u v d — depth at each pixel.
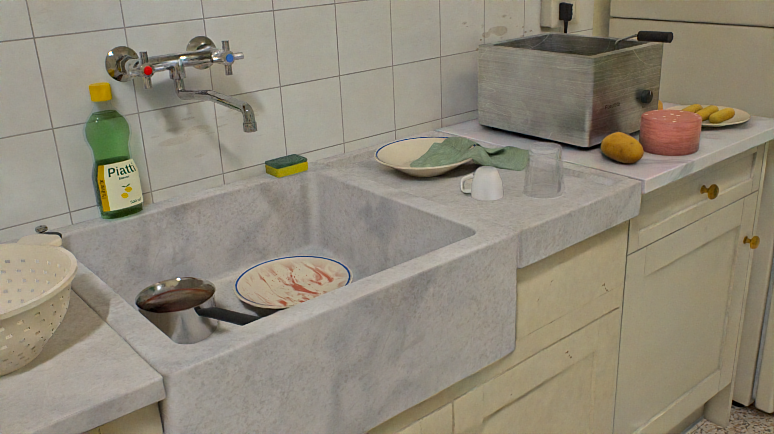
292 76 1.534
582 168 1.484
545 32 2.008
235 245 1.484
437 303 1.110
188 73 1.388
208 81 1.418
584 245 1.371
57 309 0.860
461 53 1.827
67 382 0.837
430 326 1.113
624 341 1.589
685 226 1.642
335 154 1.655
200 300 1.346
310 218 1.579
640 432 1.748
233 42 1.431
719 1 1.880
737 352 2.005
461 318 1.155
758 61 1.844
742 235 1.840
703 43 1.940
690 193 1.631
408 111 1.763
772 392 2.045
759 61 1.842
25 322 0.816
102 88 1.249
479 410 1.288
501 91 1.711
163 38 1.341
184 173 1.433
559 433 1.497
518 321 1.297
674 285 1.690
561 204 1.346
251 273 1.430
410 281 1.061
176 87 1.317
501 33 1.900
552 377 1.428
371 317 1.029
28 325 0.822
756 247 1.835
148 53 1.331
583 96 1.541
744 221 1.827
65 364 0.874
